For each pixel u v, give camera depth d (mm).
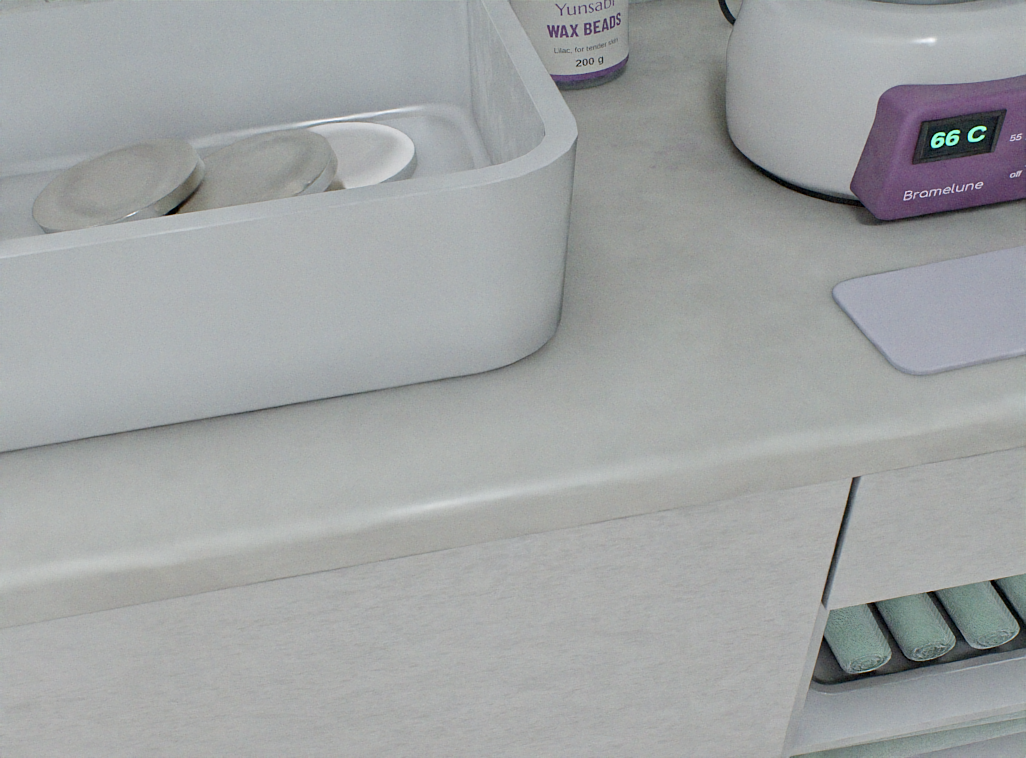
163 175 564
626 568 486
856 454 432
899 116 477
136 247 369
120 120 622
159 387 434
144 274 380
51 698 484
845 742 818
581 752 644
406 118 642
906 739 1021
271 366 436
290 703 529
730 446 422
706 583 511
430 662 522
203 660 482
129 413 444
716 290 507
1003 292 479
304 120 641
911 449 436
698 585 511
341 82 629
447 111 640
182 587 419
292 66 617
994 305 472
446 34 611
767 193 575
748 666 592
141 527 413
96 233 368
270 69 616
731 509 464
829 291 498
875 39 480
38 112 610
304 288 401
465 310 429
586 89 702
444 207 380
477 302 426
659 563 488
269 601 454
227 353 424
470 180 376
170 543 405
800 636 574
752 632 560
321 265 393
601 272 527
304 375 444
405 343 439
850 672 844
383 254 394
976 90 474
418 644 506
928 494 484
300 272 394
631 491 423
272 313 409
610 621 523
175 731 530
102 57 595
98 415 441
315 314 414
